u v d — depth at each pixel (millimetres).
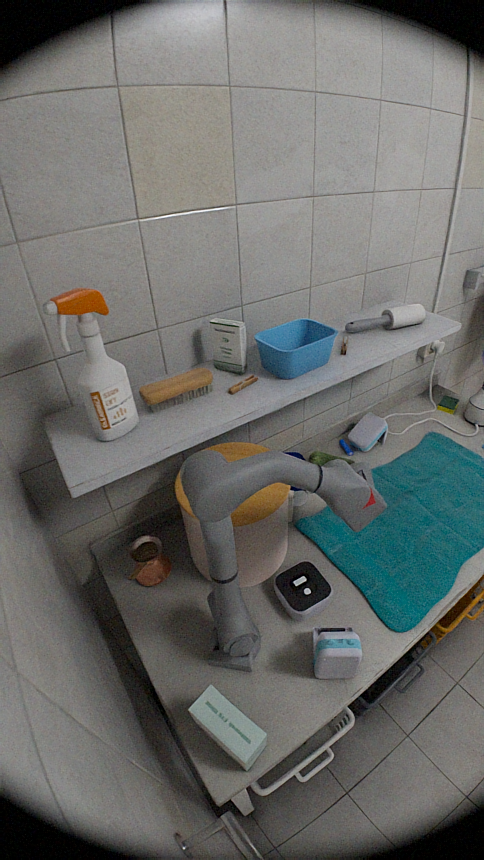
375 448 1229
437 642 1449
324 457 1131
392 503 1034
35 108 463
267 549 809
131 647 1224
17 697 227
